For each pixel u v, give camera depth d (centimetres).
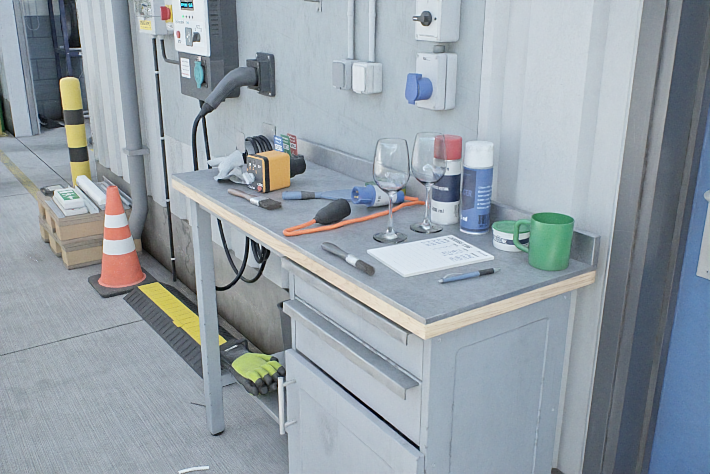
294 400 168.4
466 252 143.4
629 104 127.3
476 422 136.2
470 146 150.4
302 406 165.8
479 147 149.5
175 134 323.6
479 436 137.9
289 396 170.4
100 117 425.9
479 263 139.3
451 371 127.6
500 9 149.5
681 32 117.4
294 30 219.2
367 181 197.3
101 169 446.2
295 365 164.4
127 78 344.6
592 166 139.0
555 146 142.9
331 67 205.7
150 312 315.2
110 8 370.2
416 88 160.1
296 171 193.8
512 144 155.5
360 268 135.0
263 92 240.6
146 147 362.1
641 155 125.8
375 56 187.2
